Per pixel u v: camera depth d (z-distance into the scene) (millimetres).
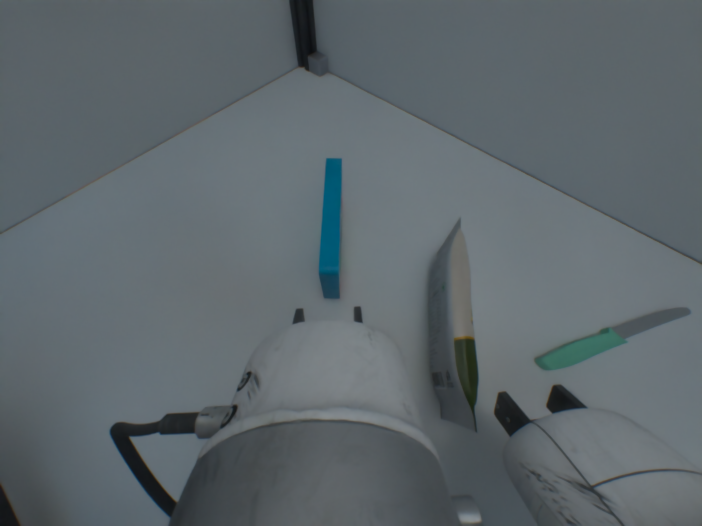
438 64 364
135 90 337
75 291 288
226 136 408
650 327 279
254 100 451
